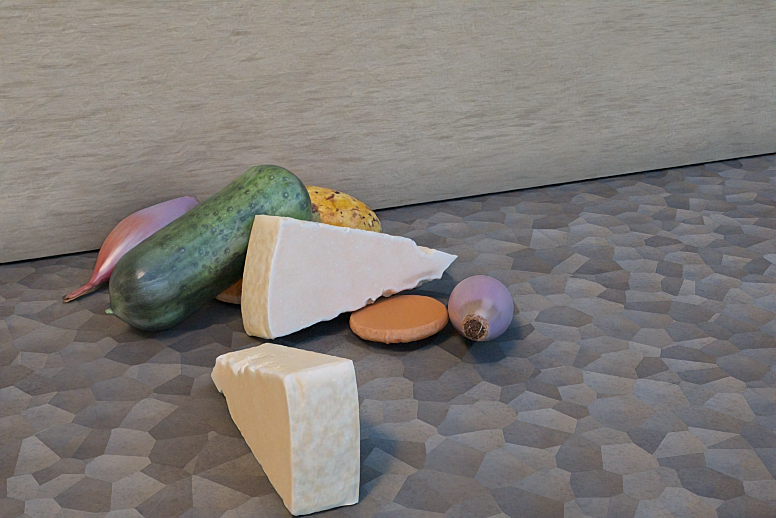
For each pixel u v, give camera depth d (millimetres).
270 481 516
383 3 791
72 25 706
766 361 639
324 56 788
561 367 628
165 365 623
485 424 570
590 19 871
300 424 471
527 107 878
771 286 738
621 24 885
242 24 753
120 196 764
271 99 783
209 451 542
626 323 683
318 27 777
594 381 614
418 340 657
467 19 825
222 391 583
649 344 657
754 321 688
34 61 705
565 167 917
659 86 926
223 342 650
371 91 814
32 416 570
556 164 912
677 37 914
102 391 595
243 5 748
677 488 520
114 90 734
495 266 762
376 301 677
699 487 521
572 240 810
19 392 592
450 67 835
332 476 488
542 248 794
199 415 573
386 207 859
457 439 556
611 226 837
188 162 775
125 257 636
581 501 509
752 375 623
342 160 826
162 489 512
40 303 695
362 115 819
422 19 809
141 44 729
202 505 501
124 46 725
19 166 727
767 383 615
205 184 787
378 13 793
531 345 653
